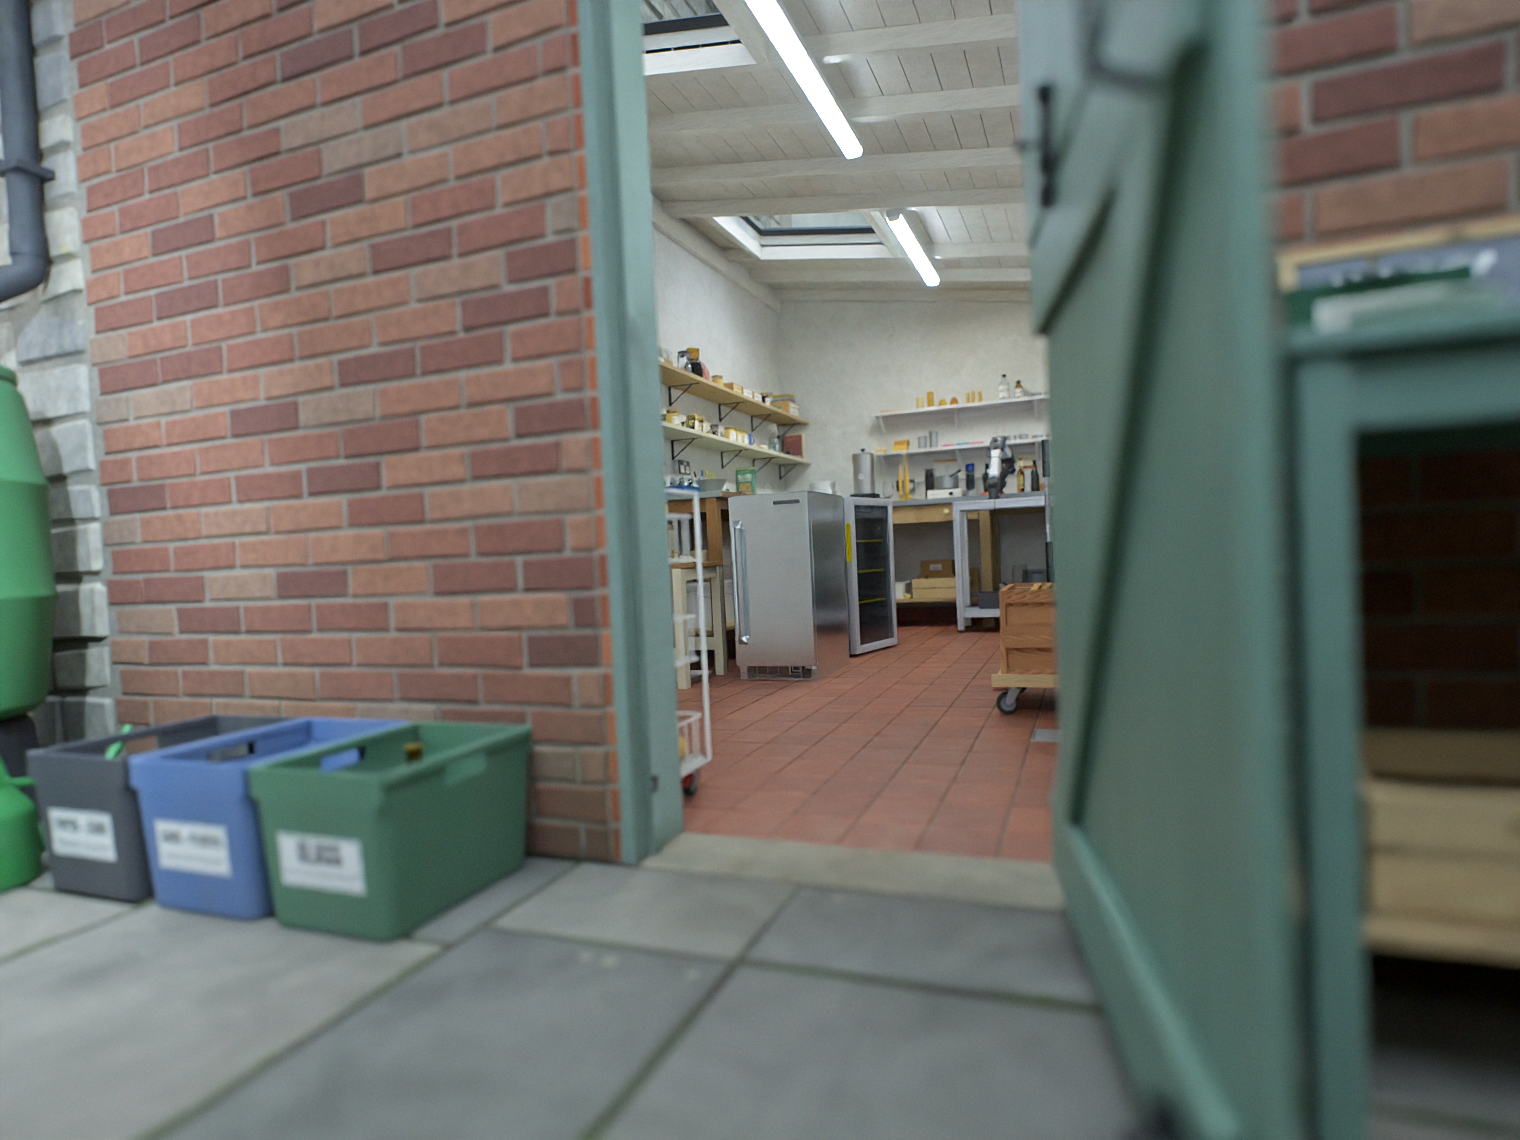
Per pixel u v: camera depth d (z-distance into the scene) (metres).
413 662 1.751
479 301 1.650
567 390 1.589
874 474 6.124
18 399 1.891
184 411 1.969
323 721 1.807
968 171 4.129
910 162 3.979
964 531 5.627
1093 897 0.930
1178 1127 0.607
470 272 1.654
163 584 2.020
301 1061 1.004
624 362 1.604
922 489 6.447
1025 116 1.220
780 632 3.735
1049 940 1.214
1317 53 1.134
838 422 6.661
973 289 6.187
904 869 1.505
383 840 1.289
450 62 1.651
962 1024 1.013
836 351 6.642
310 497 1.842
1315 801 0.766
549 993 1.133
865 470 6.067
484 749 1.483
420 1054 1.006
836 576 4.043
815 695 3.347
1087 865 0.976
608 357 1.559
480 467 1.667
